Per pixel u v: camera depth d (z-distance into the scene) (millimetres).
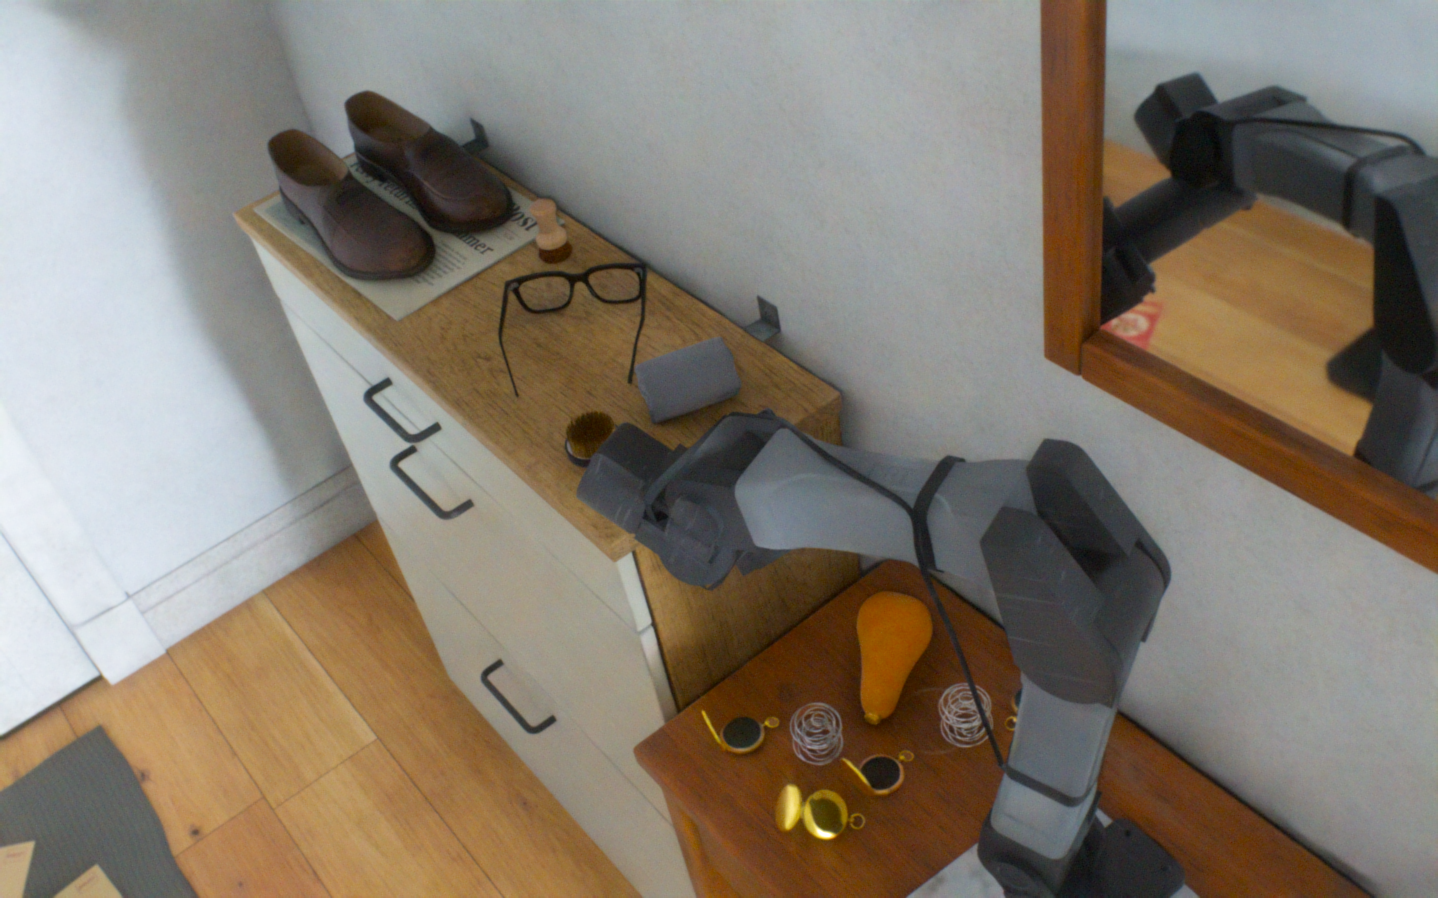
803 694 1318
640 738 1537
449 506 1688
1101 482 830
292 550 2724
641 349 1436
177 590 2610
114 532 2492
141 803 2383
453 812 2283
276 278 1793
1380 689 993
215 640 2646
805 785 1246
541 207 1534
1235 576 1055
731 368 1324
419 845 2248
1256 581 1038
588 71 1460
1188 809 1172
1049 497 832
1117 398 1056
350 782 2359
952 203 1091
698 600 1365
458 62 1721
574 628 1515
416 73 1853
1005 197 1037
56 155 2141
